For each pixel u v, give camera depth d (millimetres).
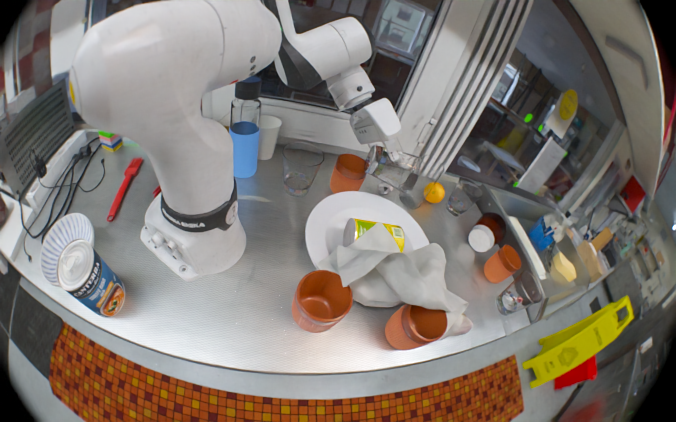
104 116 96
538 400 782
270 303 351
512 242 584
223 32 146
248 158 493
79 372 371
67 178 335
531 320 439
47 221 235
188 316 289
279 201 512
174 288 310
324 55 312
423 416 776
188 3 111
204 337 276
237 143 456
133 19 75
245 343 292
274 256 415
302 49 300
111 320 221
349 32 302
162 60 108
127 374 542
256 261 396
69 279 151
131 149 486
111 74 80
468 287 478
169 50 109
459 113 600
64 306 176
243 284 359
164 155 183
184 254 313
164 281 310
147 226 326
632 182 808
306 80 333
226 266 363
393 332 326
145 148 170
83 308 201
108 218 330
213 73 165
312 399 781
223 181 267
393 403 822
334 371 296
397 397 848
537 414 687
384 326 371
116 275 260
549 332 1268
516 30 378
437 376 957
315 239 423
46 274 158
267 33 197
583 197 984
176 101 142
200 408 598
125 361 581
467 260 542
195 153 202
